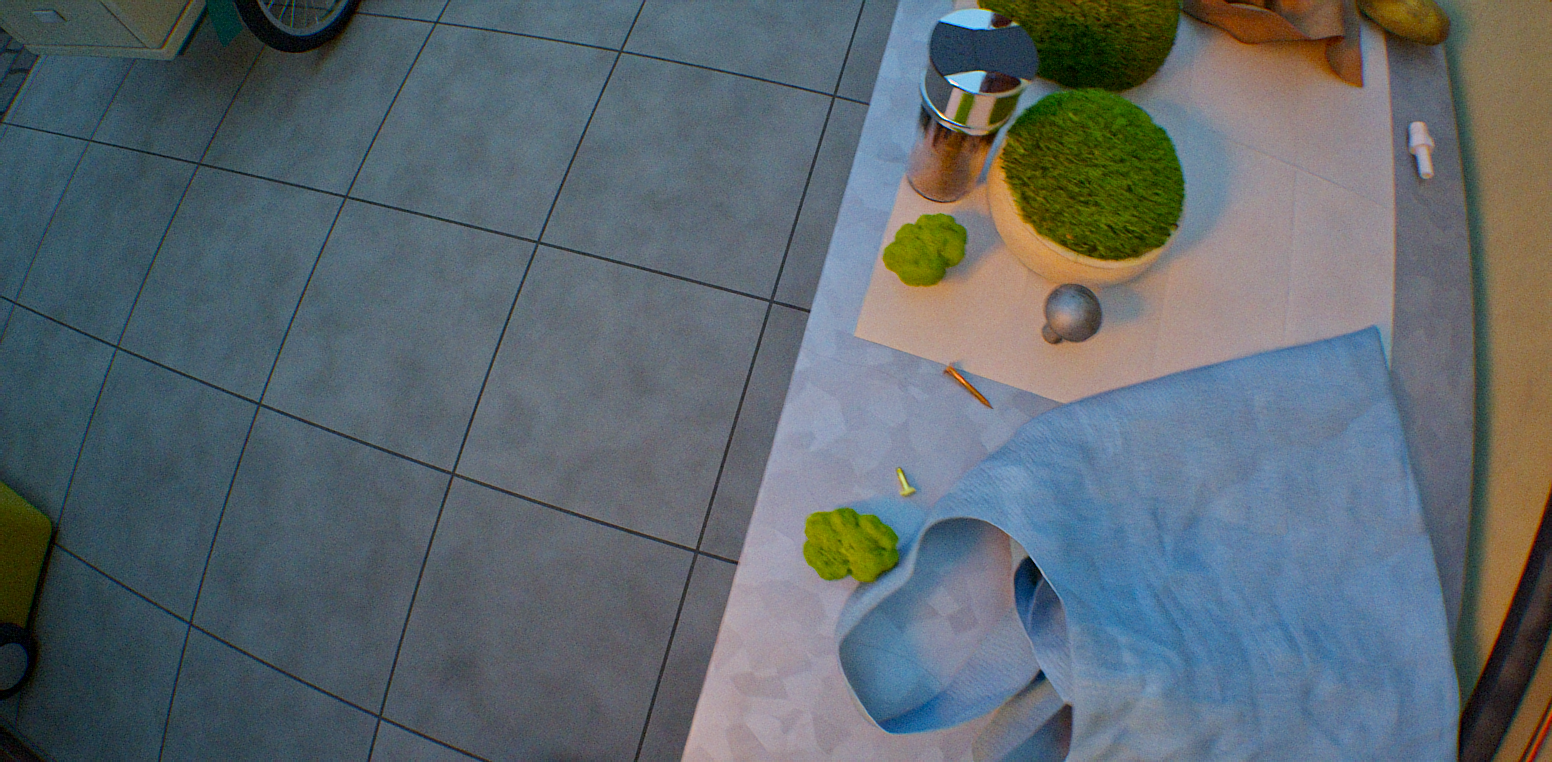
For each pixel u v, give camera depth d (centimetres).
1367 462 38.8
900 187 44.4
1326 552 38.6
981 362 41.7
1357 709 34.7
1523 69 44.7
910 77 46.4
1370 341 39.7
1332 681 34.7
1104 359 41.8
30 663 130.3
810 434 40.8
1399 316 42.6
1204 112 46.1
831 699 37.3
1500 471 42.9
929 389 41.4
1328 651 35.7
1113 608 33.0
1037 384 41.4
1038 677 36.1
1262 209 44.3
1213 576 37.2
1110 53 41.6
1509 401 43.4
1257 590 37.4
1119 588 34.5
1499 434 43.8
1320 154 45.5
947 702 36.0
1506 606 39.0
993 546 39.3
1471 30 51.7
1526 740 33.3
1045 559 32.7
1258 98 46.5
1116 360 41.8
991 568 39.0
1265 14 42.0
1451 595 38.0
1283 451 39.2
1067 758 30.4
